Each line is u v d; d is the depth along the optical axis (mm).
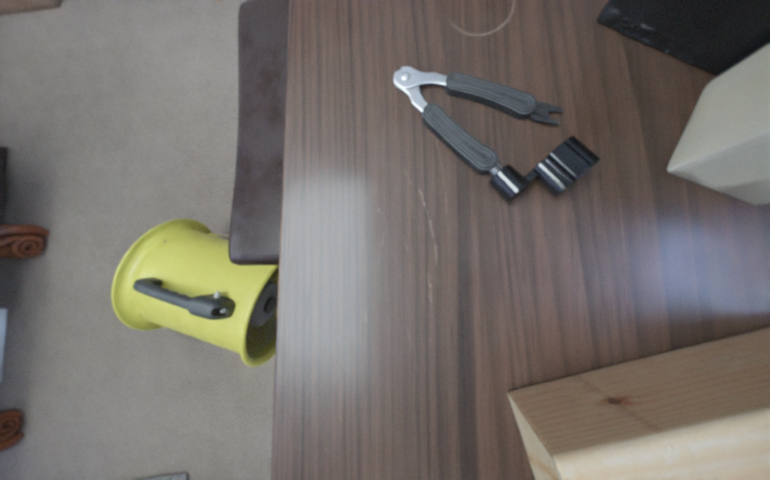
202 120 1300
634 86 237
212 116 1295
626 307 221
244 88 489
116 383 1221
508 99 240
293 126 272
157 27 1385
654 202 226
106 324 1256
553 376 222
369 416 237
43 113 1420
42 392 1261
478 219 242
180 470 1147
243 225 452
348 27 276
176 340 1206
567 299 227
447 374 232
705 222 220
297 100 275
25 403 1266
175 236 897
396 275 246
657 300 219
